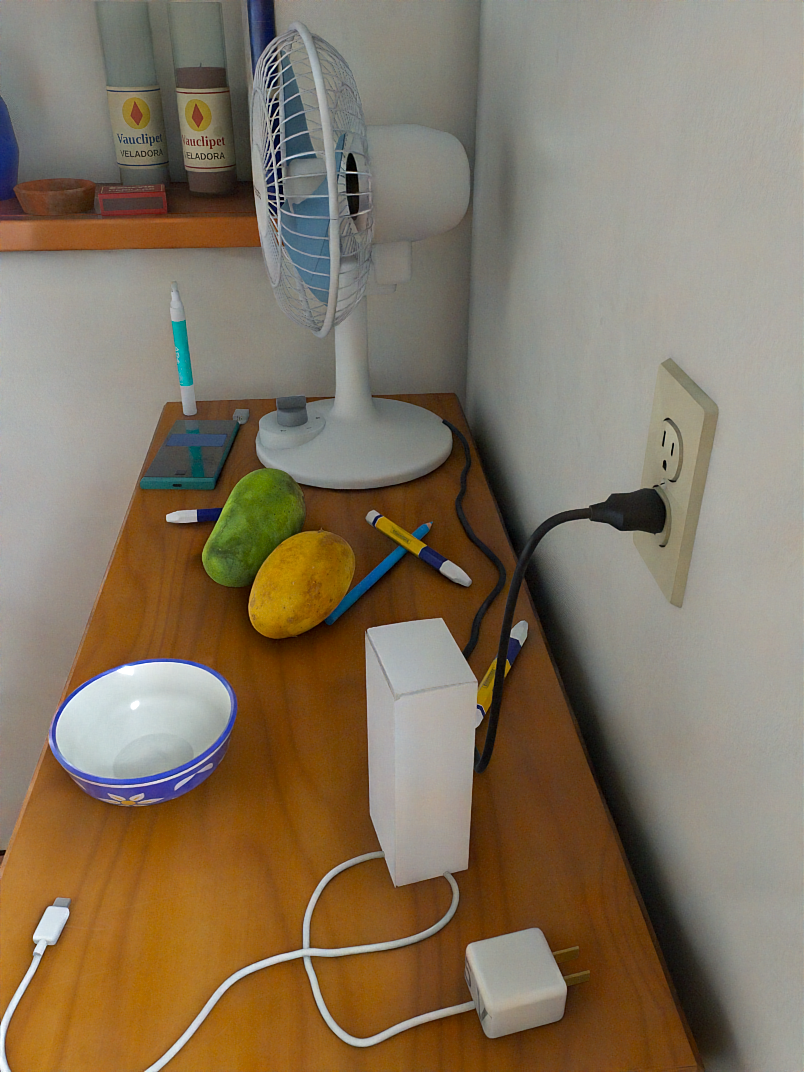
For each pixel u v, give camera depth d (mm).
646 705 538
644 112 499
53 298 1078
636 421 533
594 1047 424
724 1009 445
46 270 1061
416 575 765
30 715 1390
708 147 419
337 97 847
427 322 1133
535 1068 416
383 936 473
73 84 1144
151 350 1120
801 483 349
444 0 959
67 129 1169
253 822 538
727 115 399
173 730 592
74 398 1142
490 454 1024
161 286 1082
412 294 1113
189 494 889
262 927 478
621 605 576
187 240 1029
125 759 571
